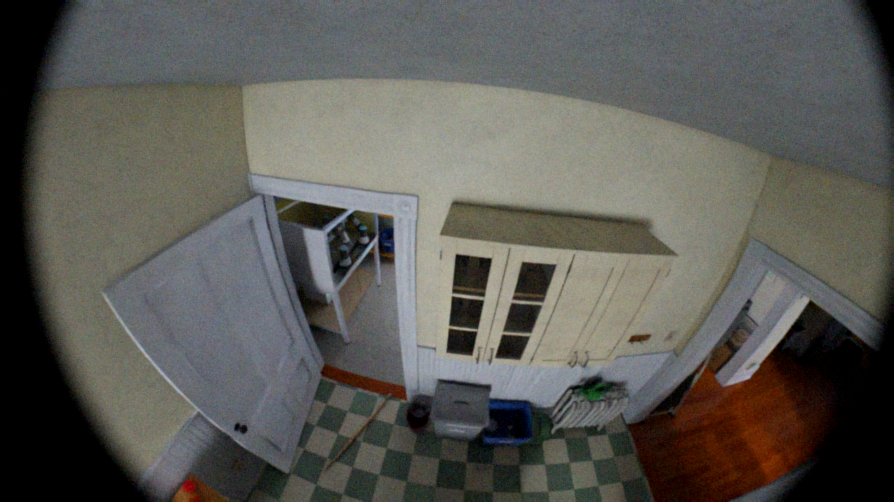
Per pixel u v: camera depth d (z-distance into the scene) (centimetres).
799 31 7.8
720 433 114.4
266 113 105.6
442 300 93.2
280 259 145.1
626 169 100.2
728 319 103.2
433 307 135.7
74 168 27.4
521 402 169.3
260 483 79.6
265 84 100.5
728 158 91.5
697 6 12.3
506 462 132.9
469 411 137.2
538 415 159.0
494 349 101.5
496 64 53.2
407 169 109.3
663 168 97.9
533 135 99.7
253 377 97.0
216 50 32.9
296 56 48.2
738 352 160.4
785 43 10.0
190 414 59.1
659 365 146.2
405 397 184.0
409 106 100.0
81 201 30.4
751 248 95.0
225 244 92.5
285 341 138.4
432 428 158.7
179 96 66.6
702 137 90.5
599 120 94.7
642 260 80.3
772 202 85.4
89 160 32.7
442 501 101.6
